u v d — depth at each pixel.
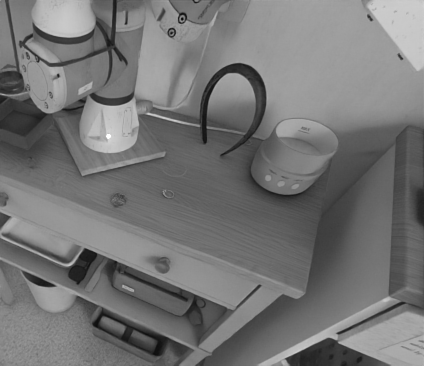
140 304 0.861
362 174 0.650
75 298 1.313
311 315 0.575
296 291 0.467
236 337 0.957
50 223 0.669
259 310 0.566
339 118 0.594
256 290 0.530
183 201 0.555
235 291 0.558
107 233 0.601
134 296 0.855
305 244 0.507
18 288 1.375
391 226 0.465
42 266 0.922
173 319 0.838
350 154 0.632
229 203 0.553
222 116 0.689
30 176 0.585
